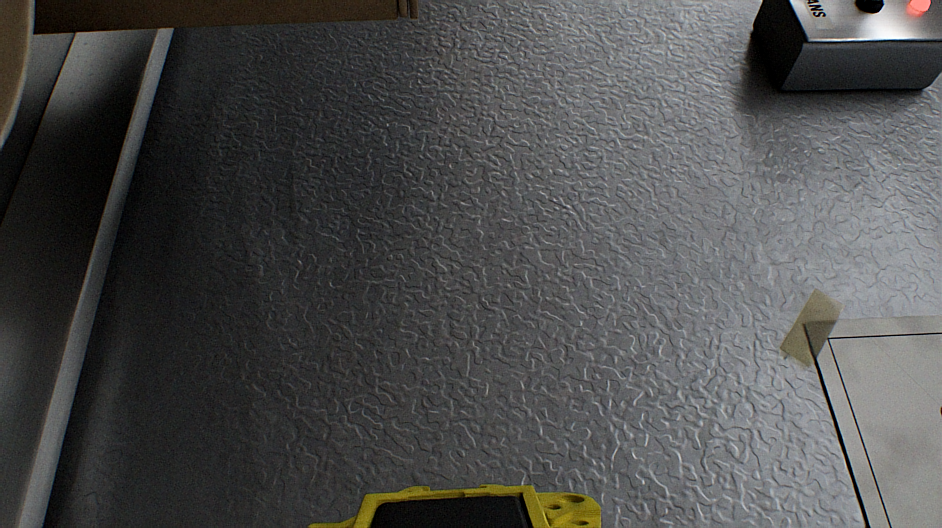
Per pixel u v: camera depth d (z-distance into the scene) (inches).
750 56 19.47
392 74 18.78
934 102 18.66
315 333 14.54
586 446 13.34
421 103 18.21
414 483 12.90
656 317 14.89
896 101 18.64
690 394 13.95
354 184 16.70
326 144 17.38
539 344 14.50
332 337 14.50
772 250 15.89
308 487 12.82
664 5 20.61
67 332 13.08
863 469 13.10
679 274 15.49
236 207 16.27
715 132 17.85
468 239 15.90
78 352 13.31
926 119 18.29
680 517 12.65
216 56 19.08
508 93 18.46
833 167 17.29
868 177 17.14
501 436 13.42
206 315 14.71
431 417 13.60
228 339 14.42
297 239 15.81
